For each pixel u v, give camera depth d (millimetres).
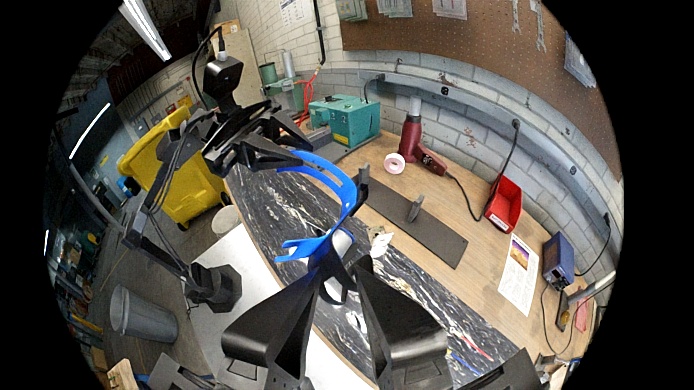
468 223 388
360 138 655
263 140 178
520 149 310
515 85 205
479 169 505
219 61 115
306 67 885
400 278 332
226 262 605
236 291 514
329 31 570
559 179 191
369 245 395
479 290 268
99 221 2058
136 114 2298
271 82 797
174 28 1434
